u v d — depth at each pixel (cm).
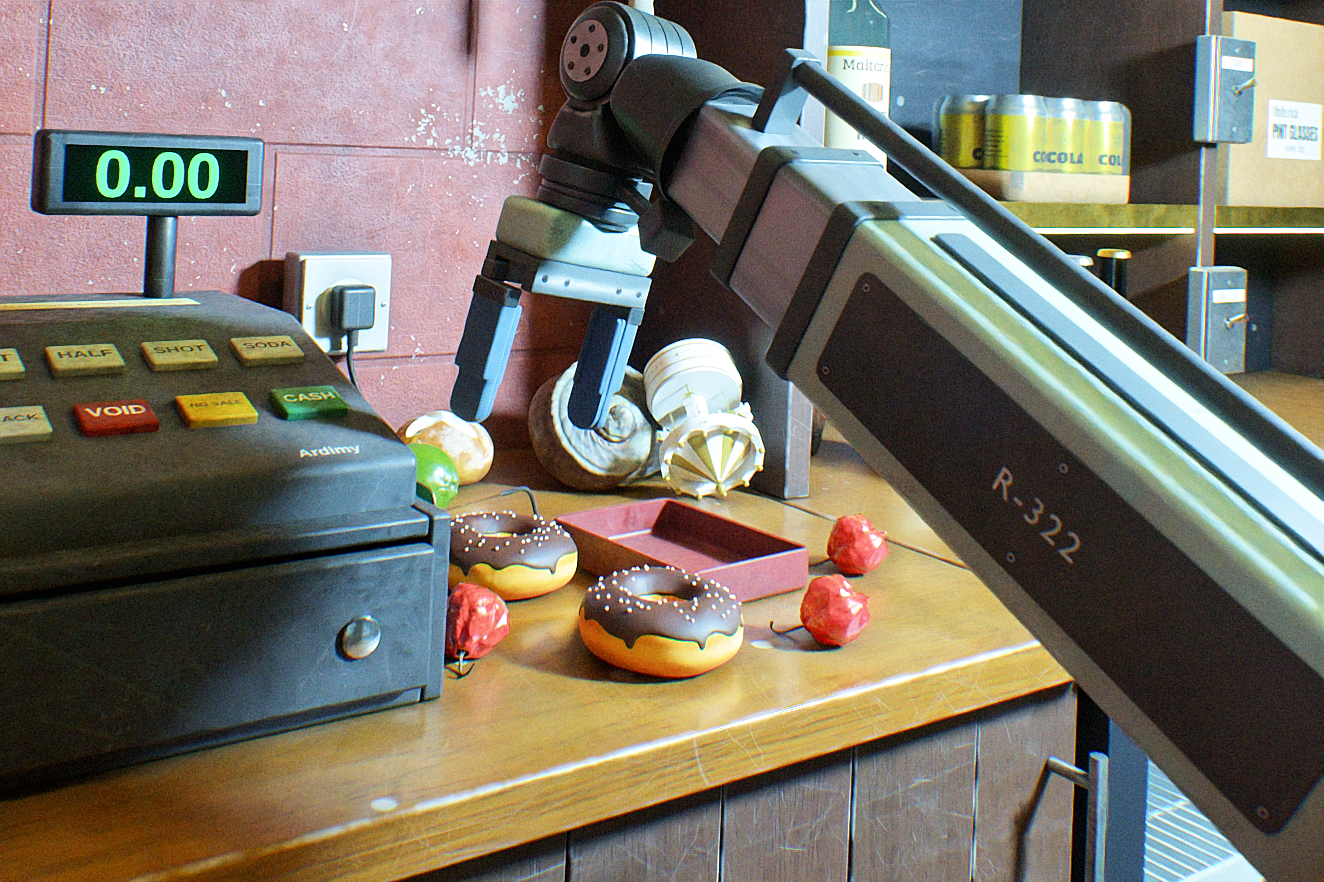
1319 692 45.9
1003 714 93.5
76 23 116.6
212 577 69.5
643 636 81.6
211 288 123.4
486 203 139.4
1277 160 173.9
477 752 71.5
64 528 68.4
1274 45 173.2
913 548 112.4
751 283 69.8
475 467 123.9
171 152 99.9
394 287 133.6
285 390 82.8
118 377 81.3
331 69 129.7
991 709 92.8
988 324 58.0
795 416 125.6
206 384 82.7
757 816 81.0
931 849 89.5
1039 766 95.8
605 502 121.6
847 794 85.2
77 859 59.5
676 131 75.5
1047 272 59.7
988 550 56.6
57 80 115.8
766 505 123.1
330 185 129.8
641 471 126.5
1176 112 165.2
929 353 59.5
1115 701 51.9
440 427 124.3
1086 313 58.4
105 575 67.3
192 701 68.5
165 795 65.5
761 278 69.3
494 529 100.3
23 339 83.5
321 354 90.1
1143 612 51.0
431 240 135.9
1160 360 55.3
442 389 136.7
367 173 131.9
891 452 60.9
